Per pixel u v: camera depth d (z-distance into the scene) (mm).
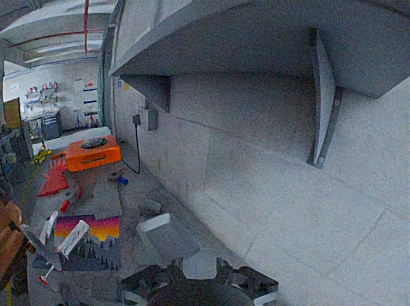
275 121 250
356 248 153
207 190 447
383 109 106
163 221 496
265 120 264
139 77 406
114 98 1400
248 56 146
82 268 263
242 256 390
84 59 3457
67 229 358
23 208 996
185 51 152
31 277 140
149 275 113
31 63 2040
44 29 1138
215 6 58
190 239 428
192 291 60
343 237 176
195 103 403
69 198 453
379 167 125
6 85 1535
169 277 120
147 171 800
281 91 226
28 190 1301
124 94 1006
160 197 623
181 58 192
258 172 301
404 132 84
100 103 2421
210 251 414
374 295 89
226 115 332
